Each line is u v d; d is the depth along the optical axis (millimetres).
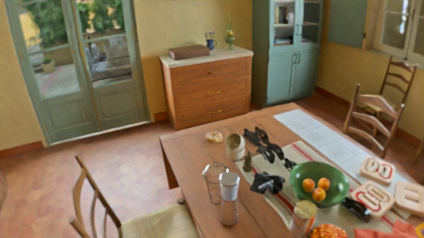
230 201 742
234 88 2777
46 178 2118
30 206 1774
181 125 2702
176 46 2783
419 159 2025
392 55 2240
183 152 1191
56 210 1758
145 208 1812
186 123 2717
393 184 864
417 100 2122
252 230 767
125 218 1719
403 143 2301
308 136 1249
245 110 2965
